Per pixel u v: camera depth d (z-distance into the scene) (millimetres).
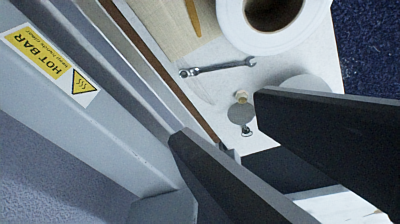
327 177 810
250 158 1069
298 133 68
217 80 472
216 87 485
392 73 1354
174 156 67
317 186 806
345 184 59
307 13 268
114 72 475
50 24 409
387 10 1108
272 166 970
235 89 486
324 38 393
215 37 403
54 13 394
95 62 461
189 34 403
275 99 72
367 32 1191
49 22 406
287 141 75
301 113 63
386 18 1135
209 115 548
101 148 242
